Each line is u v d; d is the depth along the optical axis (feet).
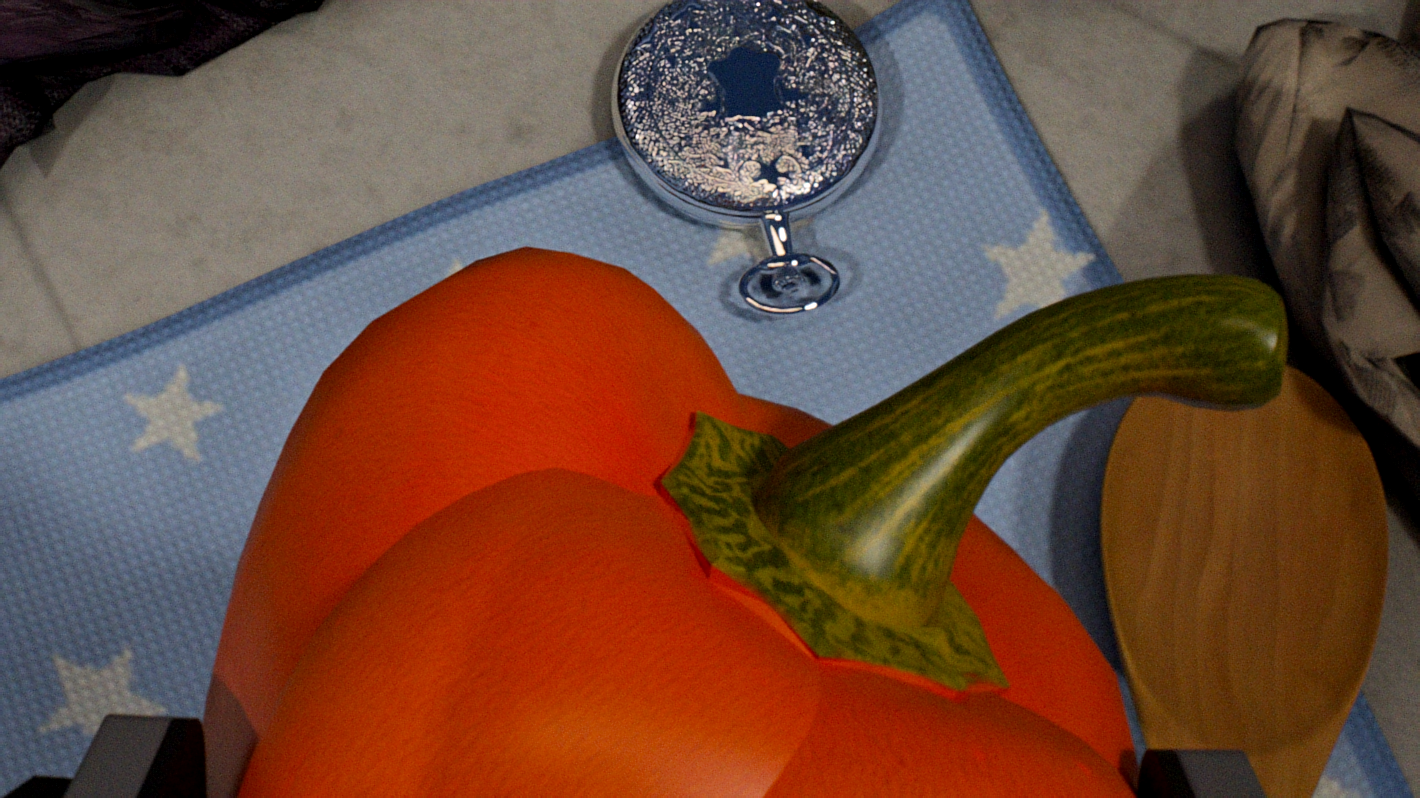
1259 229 1.296
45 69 1.365
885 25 1.366
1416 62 1.265
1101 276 1.281
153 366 1.278
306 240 1.318
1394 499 1.214
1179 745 1.106
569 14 1.385
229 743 0.572
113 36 1.322
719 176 1.282
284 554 0.570
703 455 0.569
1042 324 0.551
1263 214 1.239
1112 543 1.167
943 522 0.539
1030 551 1.207
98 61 1.375
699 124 1.297
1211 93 1.340
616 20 1.381
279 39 1.384
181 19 1.352
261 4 1.357
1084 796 0.480
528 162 1.337
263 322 1.289
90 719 1.183
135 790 0.520
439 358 0.569
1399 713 1.157
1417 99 1.259
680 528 0.535
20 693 1.191
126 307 1.302
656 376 0.583
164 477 1.248
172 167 1.345
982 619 0.570
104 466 1.252
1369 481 1.181
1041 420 0.547
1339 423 1.198
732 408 0.598
